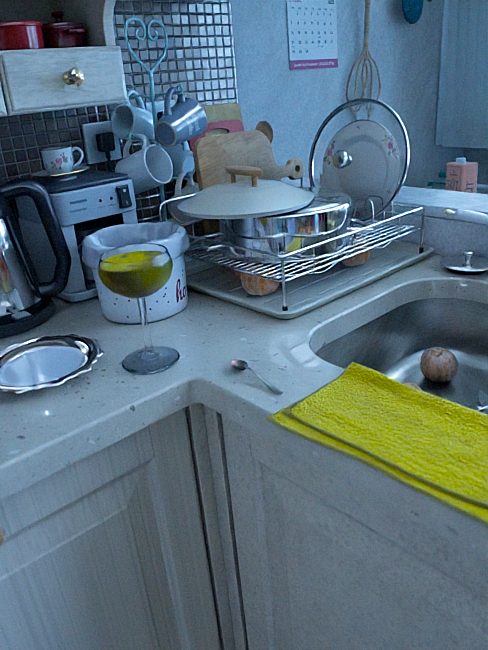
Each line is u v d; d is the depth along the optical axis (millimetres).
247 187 973
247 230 964
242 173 970
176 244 905
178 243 910
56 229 947
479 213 975
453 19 1897
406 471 531
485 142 2000
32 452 618
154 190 1345
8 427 666
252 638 959
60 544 706
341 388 682
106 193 1023
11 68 875
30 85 902
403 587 614
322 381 711
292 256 961
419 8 1774
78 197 989
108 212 1036
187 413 807
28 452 616
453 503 489
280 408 661
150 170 1191
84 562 739
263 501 788
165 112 1112
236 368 746
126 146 1146
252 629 946
